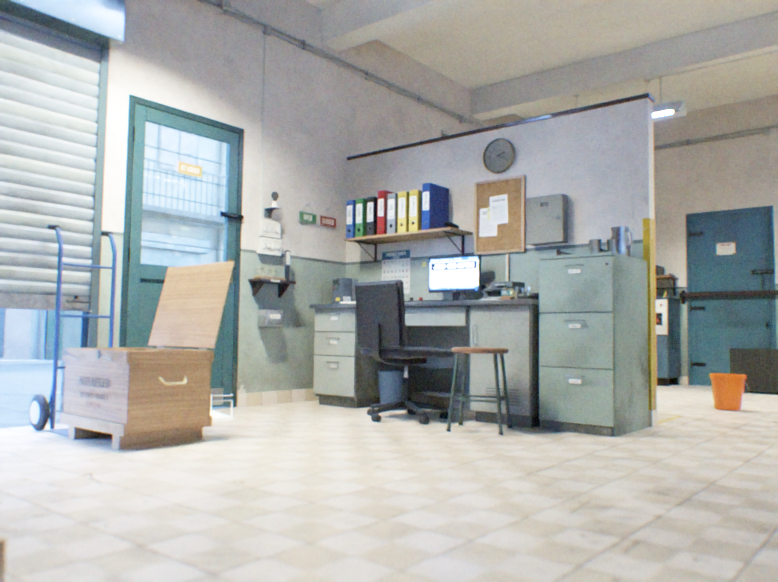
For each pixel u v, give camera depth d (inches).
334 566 62.68
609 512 83.41
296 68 218.41
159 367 126.70
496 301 164.97
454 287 196.71
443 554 66.56
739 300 306.07
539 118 188.95
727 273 309.93
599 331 150.57
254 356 201.43
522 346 161.42
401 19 209.54
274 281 200.67
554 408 156.32
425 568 62.48
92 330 158.56
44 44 152.82
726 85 291.12
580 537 72.81
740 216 307.71
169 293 152.75
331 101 230.71
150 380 125.17
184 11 186.05
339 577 59.85
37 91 150.95
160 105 179.56
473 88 299.23
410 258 215.80
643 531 75.37
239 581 58.53
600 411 149.34
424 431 151.79
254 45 205.07
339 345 199.68
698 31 240.37
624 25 236.68
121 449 122.86
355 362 195.92
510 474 105.69
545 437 145.17
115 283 155.16
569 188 182.47
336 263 230.18
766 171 302.06
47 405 142.51
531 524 77.63
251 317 201.00
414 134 267.16
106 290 166.15
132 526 74.56
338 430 151.48
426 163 213.97
